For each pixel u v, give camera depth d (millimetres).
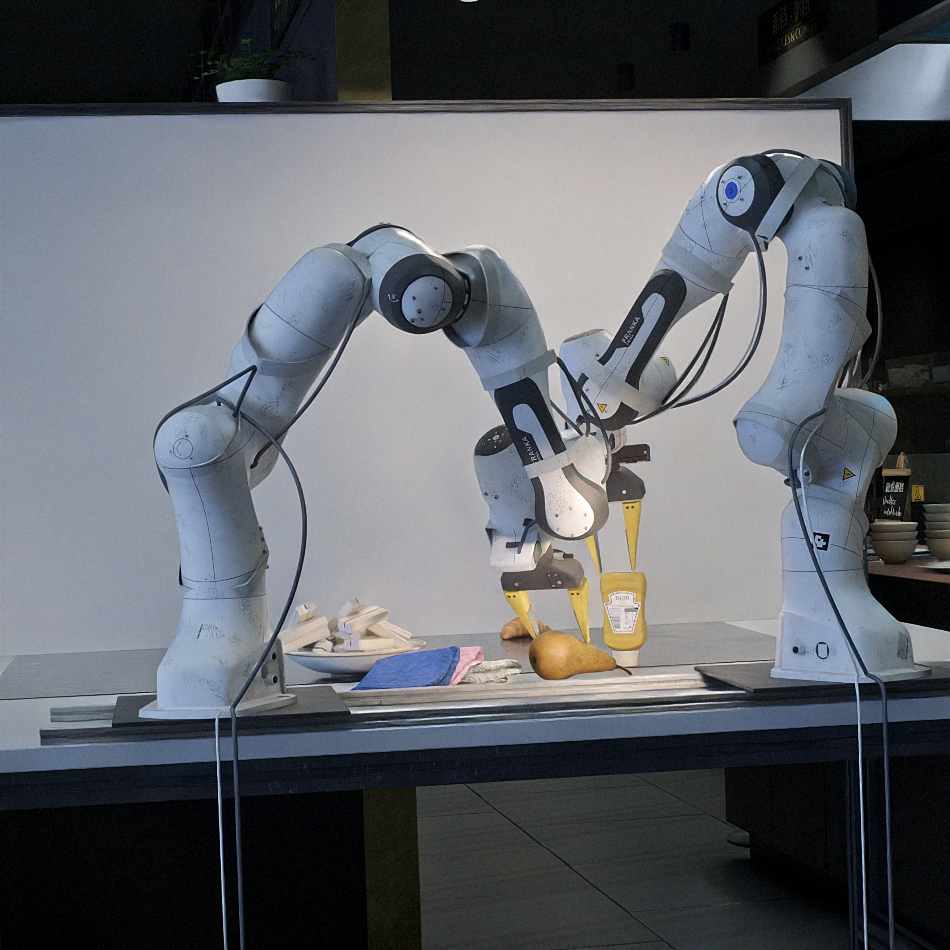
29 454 3689
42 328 3692
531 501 2798
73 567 3702
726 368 3890
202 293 3736
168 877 3807
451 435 3808
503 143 3822
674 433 3875
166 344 3726
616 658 3122
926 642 3339
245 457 2543
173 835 3808
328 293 2523
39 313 3691
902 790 4347
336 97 3913
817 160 2755
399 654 3073
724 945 4575
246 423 2579
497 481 2769
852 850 3888
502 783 6969
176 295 3729
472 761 2543
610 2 7624
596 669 2970
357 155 3779
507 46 8380
